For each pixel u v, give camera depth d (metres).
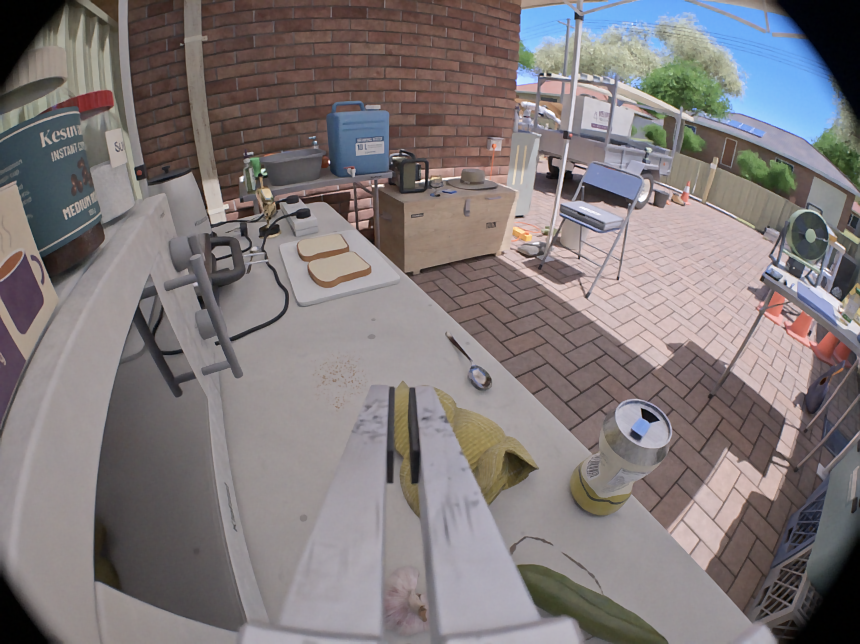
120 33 0.614
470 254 2.337
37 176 0.099
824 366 1.479
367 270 0.645
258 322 0.542
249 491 0.307
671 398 1.363
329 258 0.683
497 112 2.427
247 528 0.275
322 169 1.782
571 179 5.271
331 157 1.587
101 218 0.163
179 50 1.203
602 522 0.284
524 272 2.302
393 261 2.257
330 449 0.358
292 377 0.444
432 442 0.082
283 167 1.431
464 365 0.472
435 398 0.103
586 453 0.354
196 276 0.274
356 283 0.626
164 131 1.440
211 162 1.667
